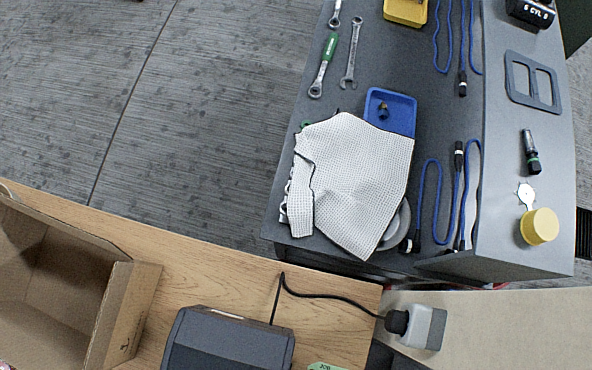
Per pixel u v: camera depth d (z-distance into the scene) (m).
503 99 0.549
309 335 0.648
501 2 0.614
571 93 1.887
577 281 1.571
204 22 1.901
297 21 1.918
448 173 0.797
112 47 1.847
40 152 1.665
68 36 1.870
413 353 0.549
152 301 0.653
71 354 0.495
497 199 0.501
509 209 0.497
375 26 0.903
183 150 1.690
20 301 0.622
